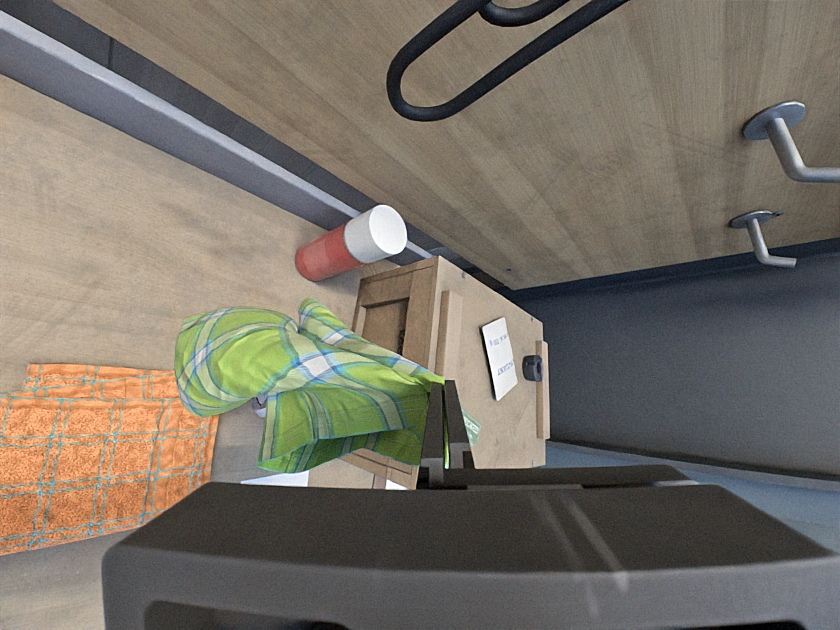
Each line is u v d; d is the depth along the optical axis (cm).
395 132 34.6
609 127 31.0
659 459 58.0
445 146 36.0
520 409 57.7
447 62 26.4
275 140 71.2
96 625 26.2
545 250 58.6
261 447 26.7
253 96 31.3
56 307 28.5
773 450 52.8
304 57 26.9
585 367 80.4
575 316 86.2
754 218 41.4
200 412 23.7
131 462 29.8
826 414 49.4
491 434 48.7
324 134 35.8
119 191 33.6
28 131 28.2
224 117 65.4
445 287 45.5
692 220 44.4
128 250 33.6
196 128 33.9
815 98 24.5
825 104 24.8
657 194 39.9
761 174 34.0
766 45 21.4
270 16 23.7
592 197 42.1
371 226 35.9
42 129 29.1
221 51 26.7
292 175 42.5
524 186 41.5
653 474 5.8
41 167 28.8
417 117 22.8
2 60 25.4
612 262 60.6
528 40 23.9
